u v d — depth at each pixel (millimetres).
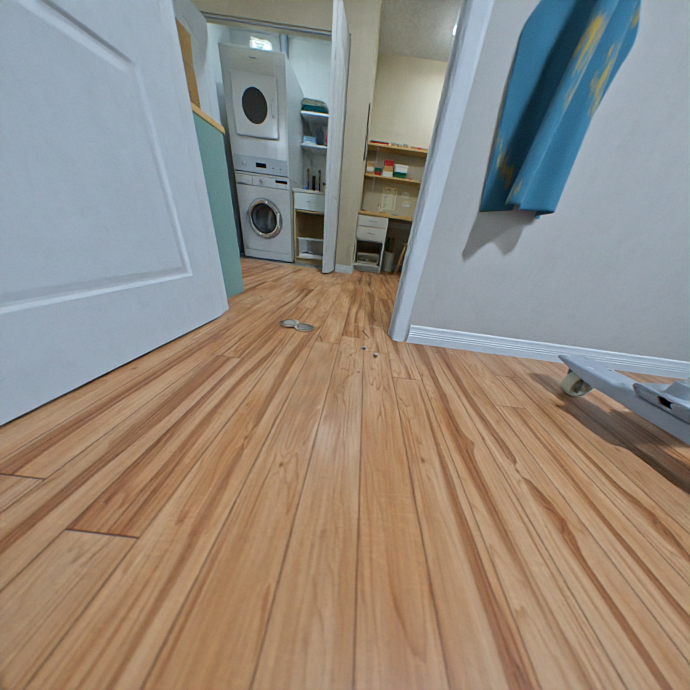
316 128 2860
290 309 1314
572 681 260
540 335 1049
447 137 705
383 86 2637
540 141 604
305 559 327
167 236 735
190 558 313
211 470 425
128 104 573
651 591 344
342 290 1930
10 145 404
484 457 531
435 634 279
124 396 562
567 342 1059
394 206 3244
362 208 3281
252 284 1729
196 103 990
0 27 376
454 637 279
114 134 553
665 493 504
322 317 1260
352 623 279
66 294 513
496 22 594
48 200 460
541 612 308
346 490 423
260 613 277
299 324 1101
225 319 1067
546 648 280
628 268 881
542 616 305
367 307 1554
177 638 253
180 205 764
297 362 805
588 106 600
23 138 417
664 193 756
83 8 467
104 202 554
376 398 678
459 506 422
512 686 252
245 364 753
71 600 268
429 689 244
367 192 3177
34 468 390
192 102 967
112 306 604
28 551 299
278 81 2152
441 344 1088
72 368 539
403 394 713
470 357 1027
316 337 1013
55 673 226
